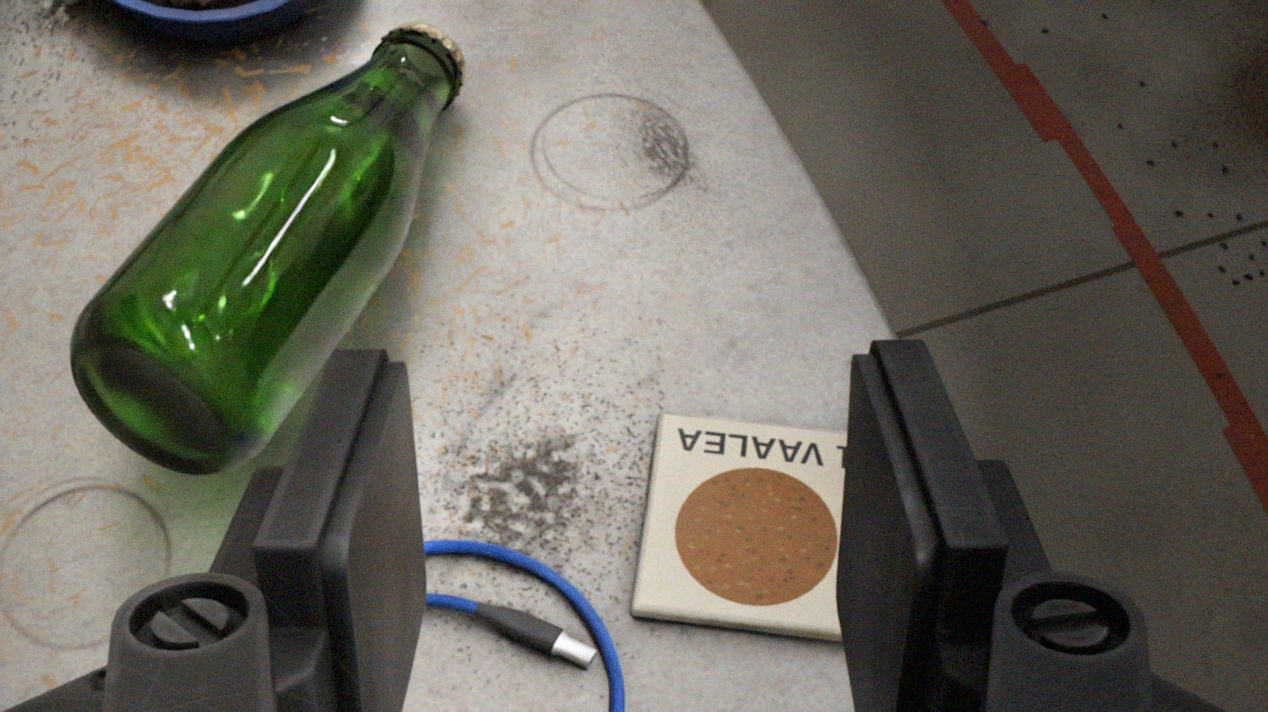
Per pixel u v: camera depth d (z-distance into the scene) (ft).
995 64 5.044
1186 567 3.862
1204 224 4.401
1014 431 4.301
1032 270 4.562
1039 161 4.767
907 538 0.334
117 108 1.988
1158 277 4.369
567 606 1.423
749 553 1.360
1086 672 0.273
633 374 1.532
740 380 1.486
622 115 1.718
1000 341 4.475
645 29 1.780
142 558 1.605
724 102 1.681
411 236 1.719
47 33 2.122
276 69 1.935
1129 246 4.468
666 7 1.789
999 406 4.362
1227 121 4.566
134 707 0.335
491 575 1.467
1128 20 4.945
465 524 1.505
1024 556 0.343
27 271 1.878
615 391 1.528
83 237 1.879
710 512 1.395
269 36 1.974
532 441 1.530
